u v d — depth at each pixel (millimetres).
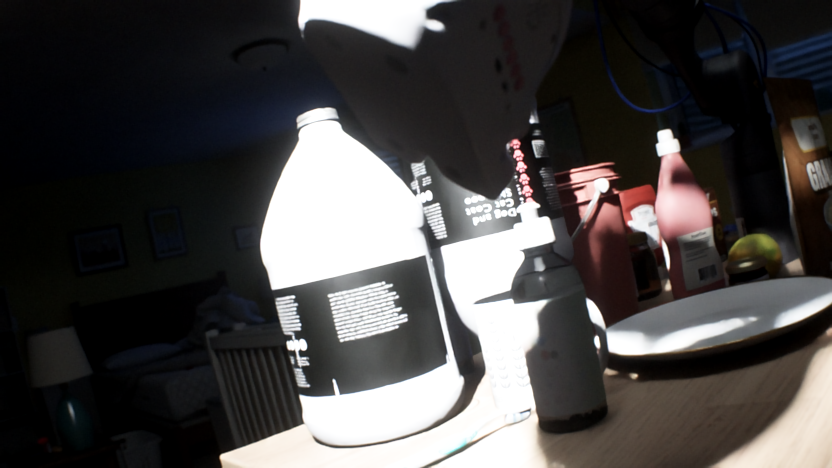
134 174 5757
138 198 5750
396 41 225
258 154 6727
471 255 619
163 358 5079
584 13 3614
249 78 4130
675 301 724
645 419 429
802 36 2995
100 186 5504
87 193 5406
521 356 534
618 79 3954
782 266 855
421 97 254
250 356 2288
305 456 545
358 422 530
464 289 627
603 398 457
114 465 2125
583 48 4098
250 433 2374
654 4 782
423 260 573
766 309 603
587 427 450
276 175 6835
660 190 794
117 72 3286
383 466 476
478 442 483
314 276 536
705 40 3445
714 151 3562
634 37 3785
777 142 3260
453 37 222
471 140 264
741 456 315
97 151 4745
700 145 3608
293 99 4952
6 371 4580
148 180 5847
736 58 870
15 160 4204
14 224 4879
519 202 617
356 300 532
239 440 2487
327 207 539
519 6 249
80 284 5227
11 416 4370
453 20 220
